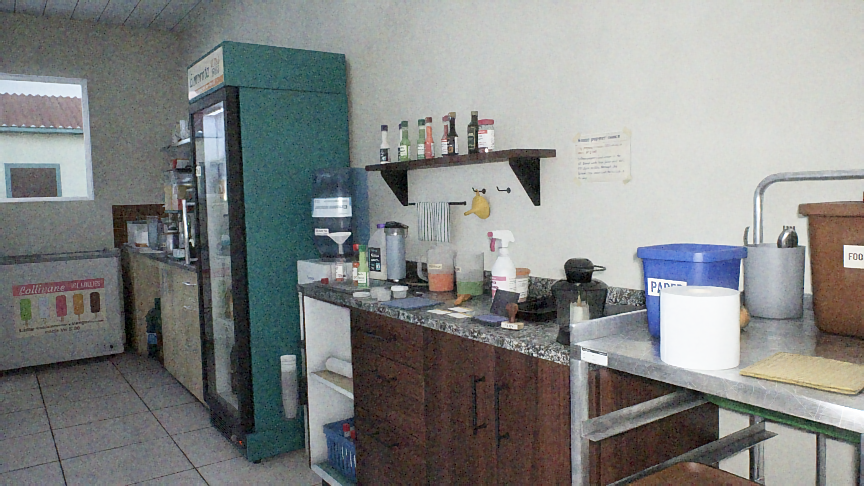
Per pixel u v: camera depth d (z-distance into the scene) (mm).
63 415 3849
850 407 805
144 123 5835
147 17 5475
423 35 2702
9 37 5233
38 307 4905
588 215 2015
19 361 4849
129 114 5761
